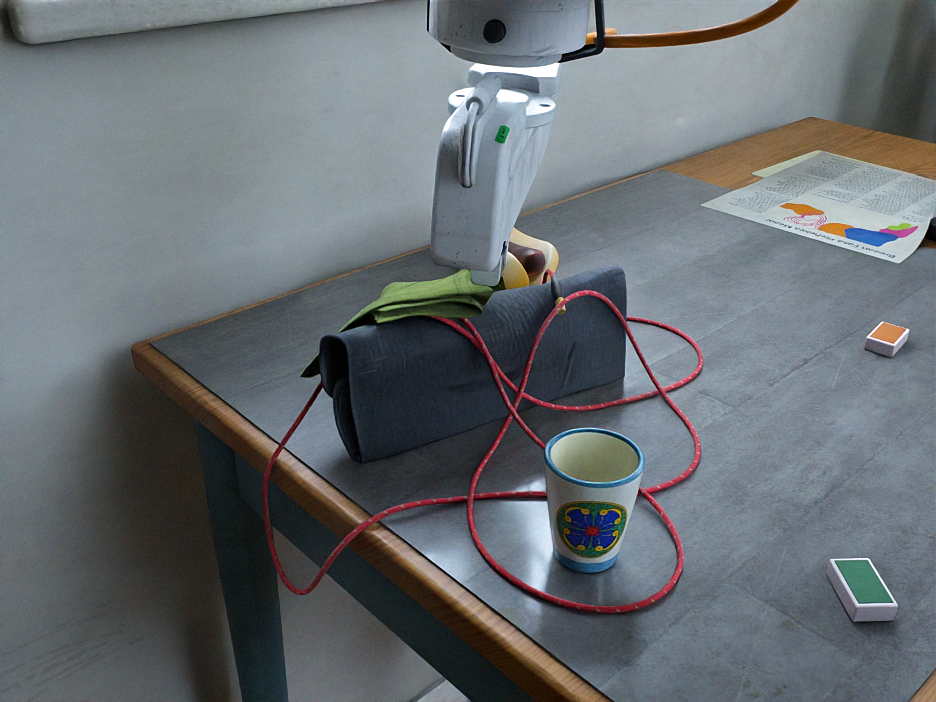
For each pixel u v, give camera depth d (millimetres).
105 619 854
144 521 844
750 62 1254
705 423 634
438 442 611
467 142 448
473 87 561
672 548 522
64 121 667
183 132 732
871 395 668
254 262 823
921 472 587
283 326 751
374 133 862
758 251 899
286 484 592
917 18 1555
